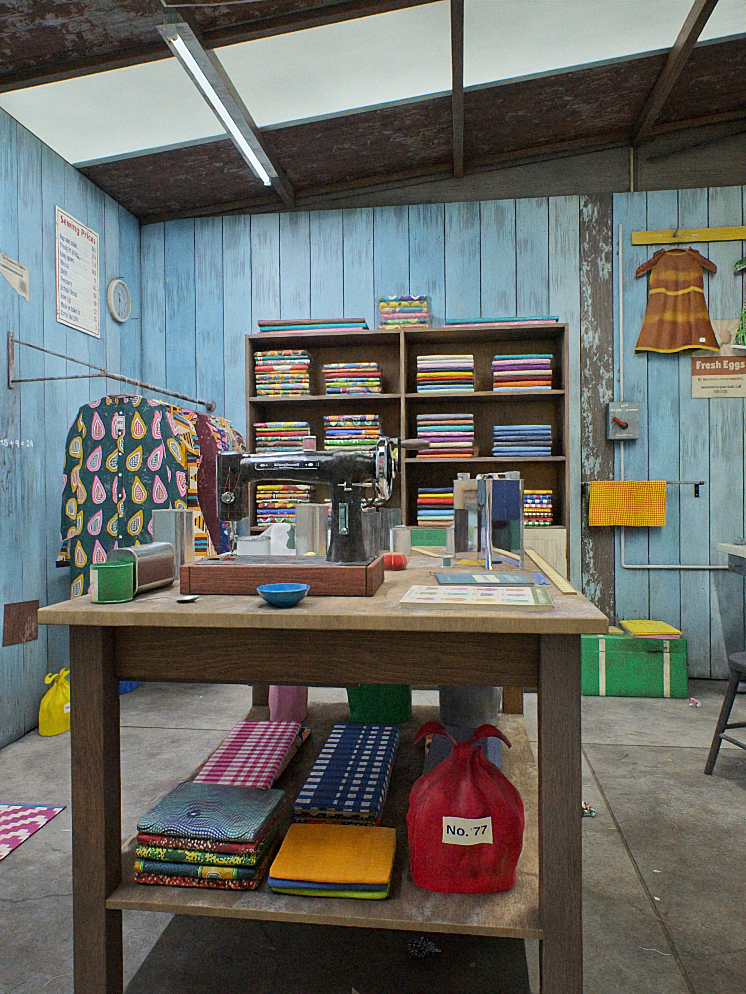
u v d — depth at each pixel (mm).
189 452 3175
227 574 1488
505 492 1859
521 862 1495
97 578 1390
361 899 1368
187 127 3335
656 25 3008
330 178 4049
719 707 3397
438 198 4046
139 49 2698
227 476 1571
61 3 2448
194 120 3283
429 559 2144
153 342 4242
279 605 1335
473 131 3716
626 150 3913
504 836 1377
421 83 3218
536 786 1867
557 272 3937
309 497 3850
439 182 4045
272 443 3823
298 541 2064
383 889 1365
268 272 4148
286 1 2590
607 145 3925
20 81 2763
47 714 3085
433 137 3734
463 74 3006
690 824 2245
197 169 3753
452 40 2770
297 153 3736
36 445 3196
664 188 3889
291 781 1912
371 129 3563
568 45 3067
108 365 3851
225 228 4177
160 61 2835
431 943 1667
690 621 3867
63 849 2127
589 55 3147
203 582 1495
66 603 1403
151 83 2978
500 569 1863
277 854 1452
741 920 1754
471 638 1327
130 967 1604
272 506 3841
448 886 1384
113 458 3087
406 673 1343
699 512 3855
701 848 2099
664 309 3802
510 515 1861
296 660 1370
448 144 3820
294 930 1732
